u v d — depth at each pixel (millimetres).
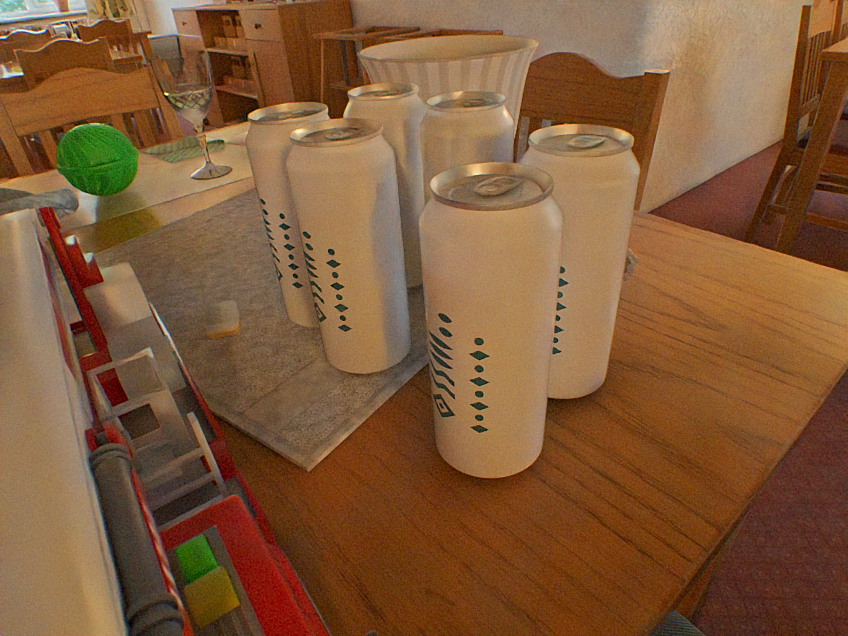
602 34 1967
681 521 273
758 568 992
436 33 2338
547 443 323
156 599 104
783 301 434
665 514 277
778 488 1137
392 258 337
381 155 304
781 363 370
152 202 727
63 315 220
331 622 241
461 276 227
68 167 702
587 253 285
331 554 270
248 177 790
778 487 1139
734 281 464
